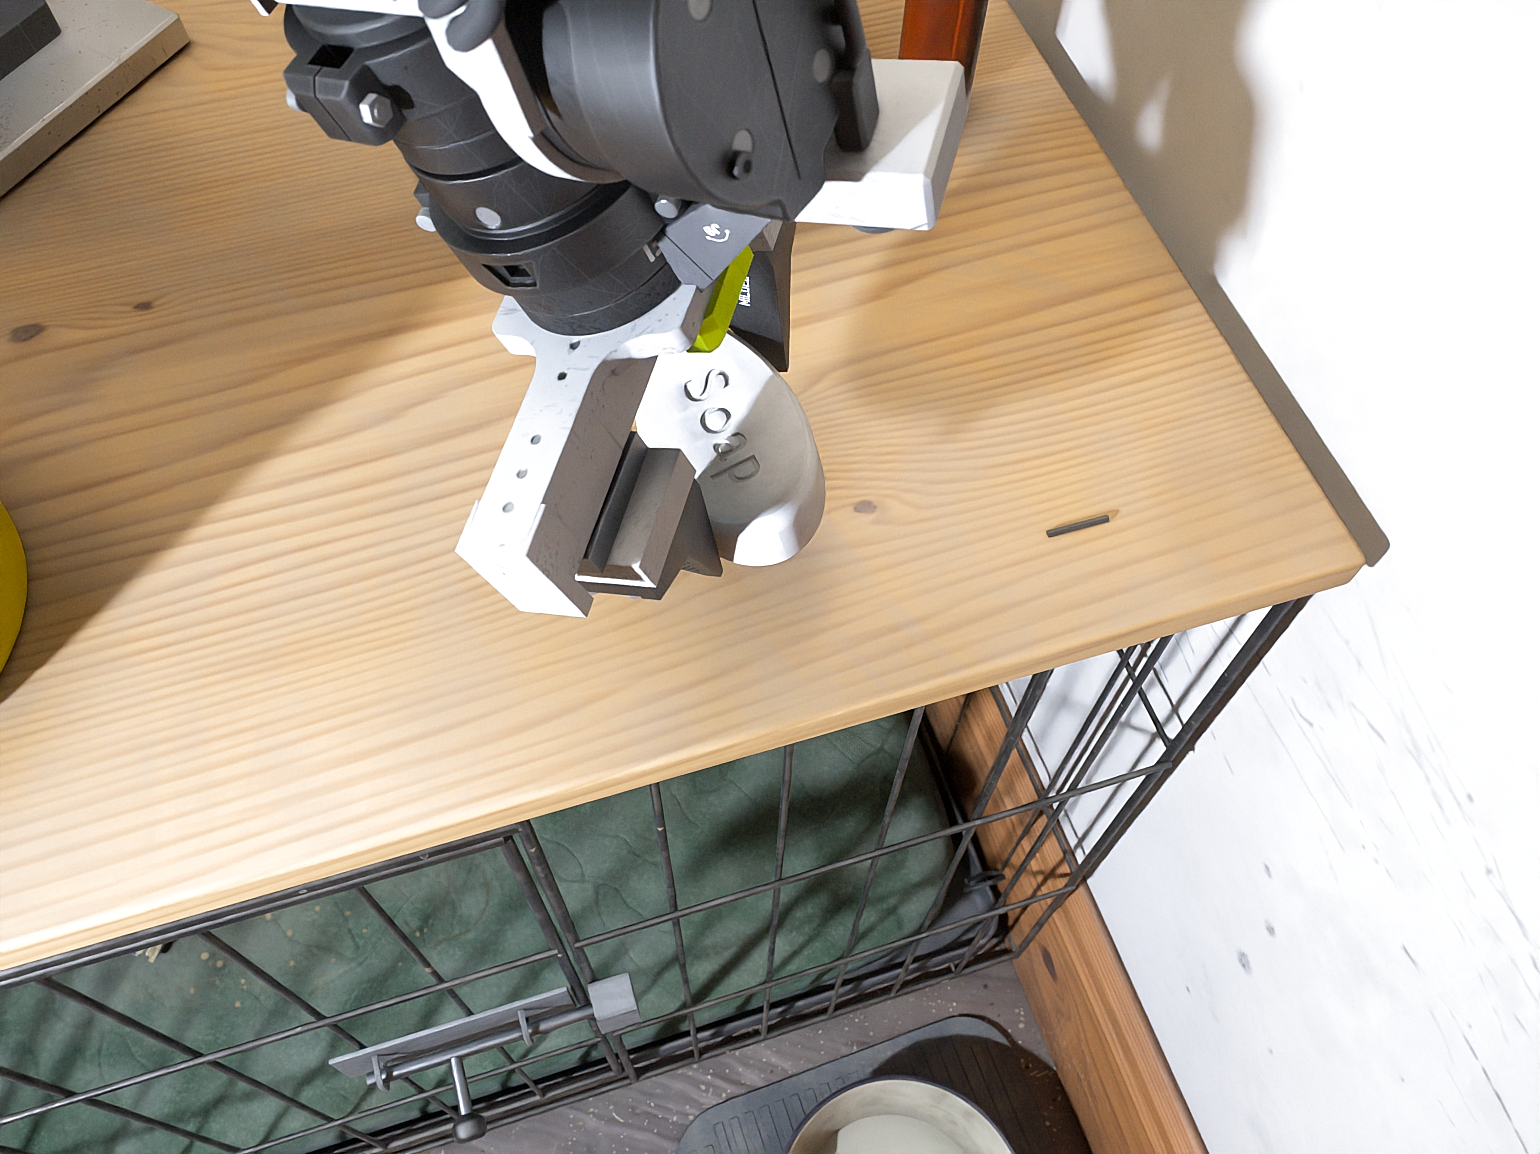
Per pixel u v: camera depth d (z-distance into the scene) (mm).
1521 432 389
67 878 386
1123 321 507
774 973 927
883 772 1005
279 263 514
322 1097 877
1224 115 493
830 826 983
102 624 430
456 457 468
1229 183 501
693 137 224
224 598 436
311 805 399
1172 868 717
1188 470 471
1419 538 447
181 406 477
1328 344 467
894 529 456
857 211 273
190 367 486
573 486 318
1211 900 679
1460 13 371
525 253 295
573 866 965
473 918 944
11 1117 545
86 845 391
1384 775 502
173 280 509
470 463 466
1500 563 412
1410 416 435
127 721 412
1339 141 434
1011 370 494
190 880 387
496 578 318
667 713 418
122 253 515
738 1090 955
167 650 426
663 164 228
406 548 448
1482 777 447
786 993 935
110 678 420
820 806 991
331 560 444
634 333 323
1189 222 535
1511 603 412
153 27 561
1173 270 522
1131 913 793
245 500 456
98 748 407
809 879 962
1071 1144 941
